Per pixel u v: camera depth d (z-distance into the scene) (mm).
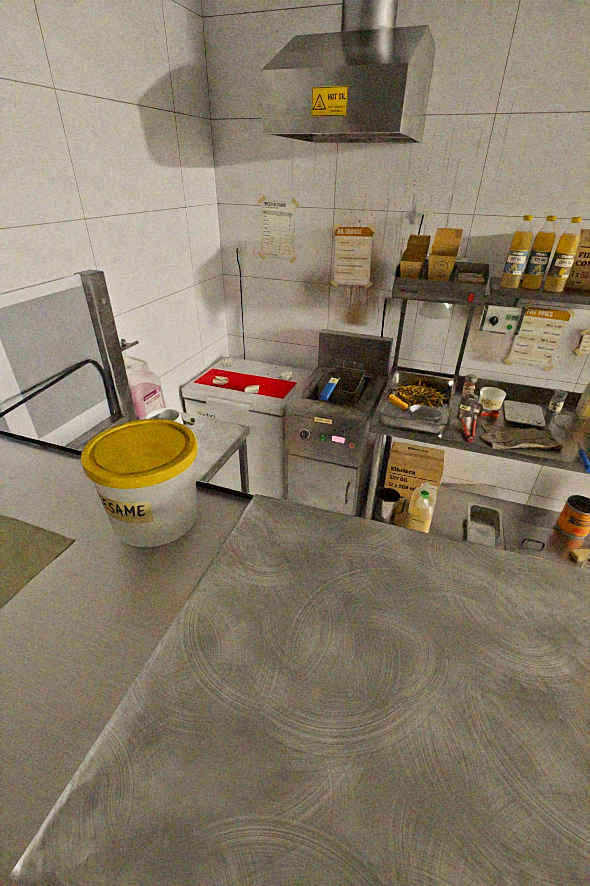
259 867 203
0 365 641
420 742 249
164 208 1871
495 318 1657
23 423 698
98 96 1449
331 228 2114
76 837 212
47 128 1305
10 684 303
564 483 2380
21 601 361
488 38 1586
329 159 1964
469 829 216
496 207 1841
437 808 223
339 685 276
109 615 351
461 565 361
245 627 310
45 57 1256
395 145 1851
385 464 2642
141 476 358
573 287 1792
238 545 377
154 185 1785
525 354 2101
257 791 228
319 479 2199
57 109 1323
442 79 1688
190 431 421
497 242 1905
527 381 2167
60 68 1306
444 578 349
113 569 391
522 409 2030
